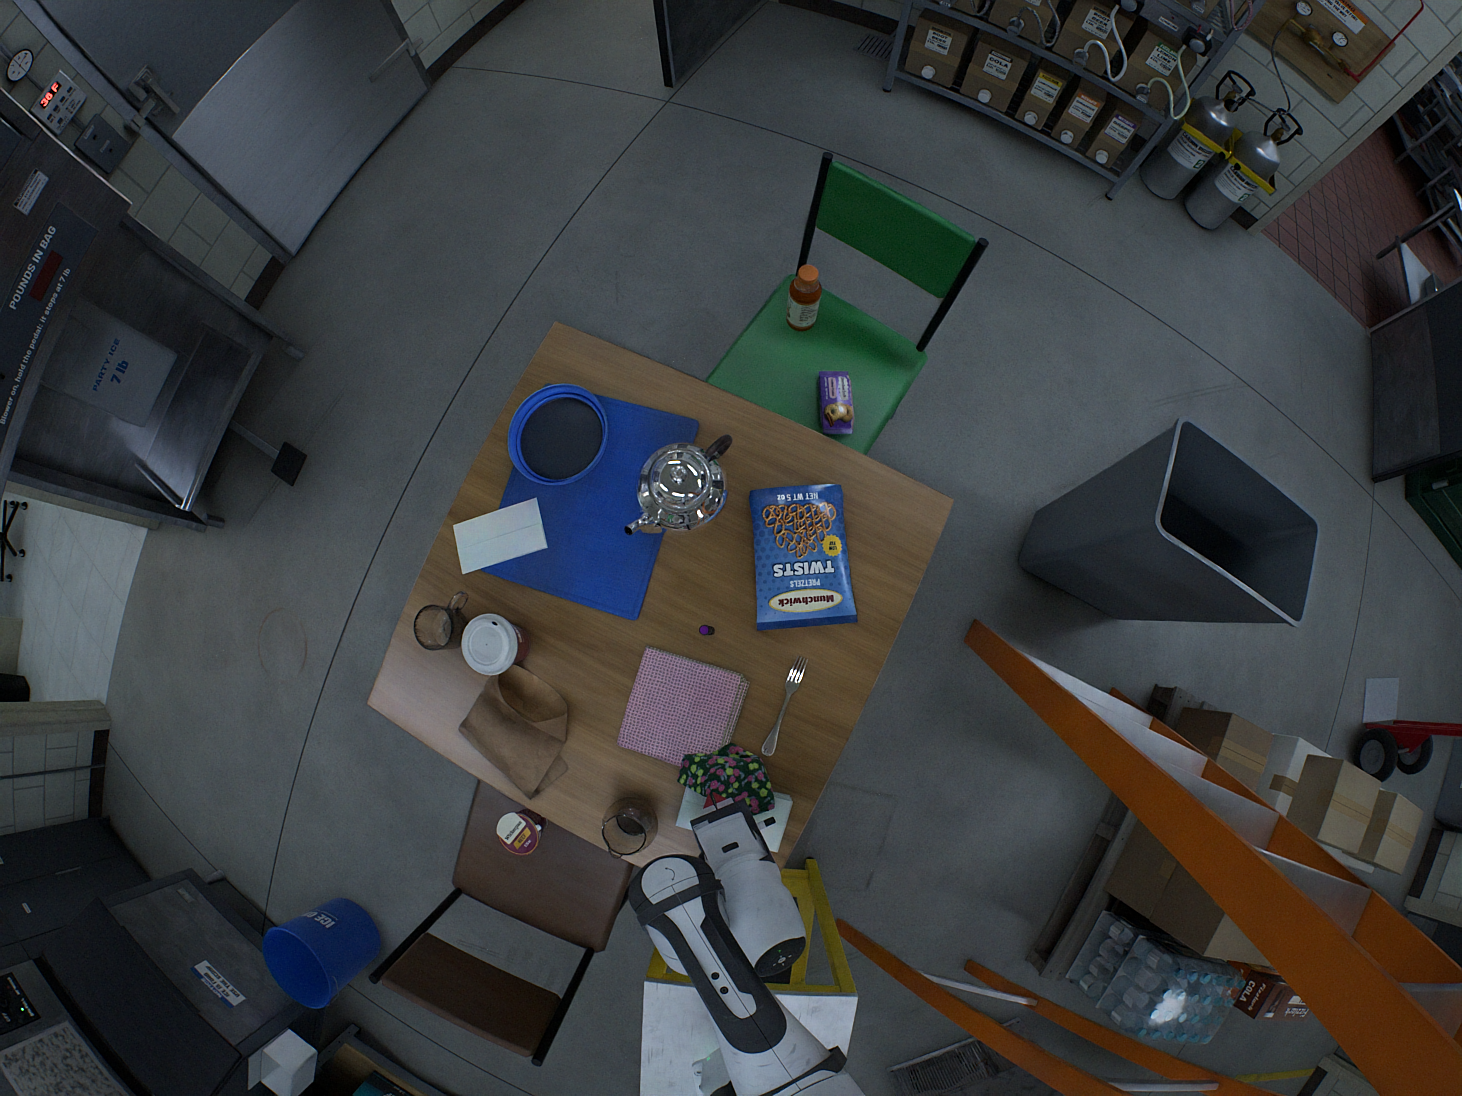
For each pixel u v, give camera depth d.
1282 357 1.913
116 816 1.502
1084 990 1.353
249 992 1.093
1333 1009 0.271
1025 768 1.680
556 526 0.988
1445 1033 0.136
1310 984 0.316
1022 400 1.828
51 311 0.574
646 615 0.977
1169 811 0.666
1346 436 1.884
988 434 1.808
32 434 0.786
